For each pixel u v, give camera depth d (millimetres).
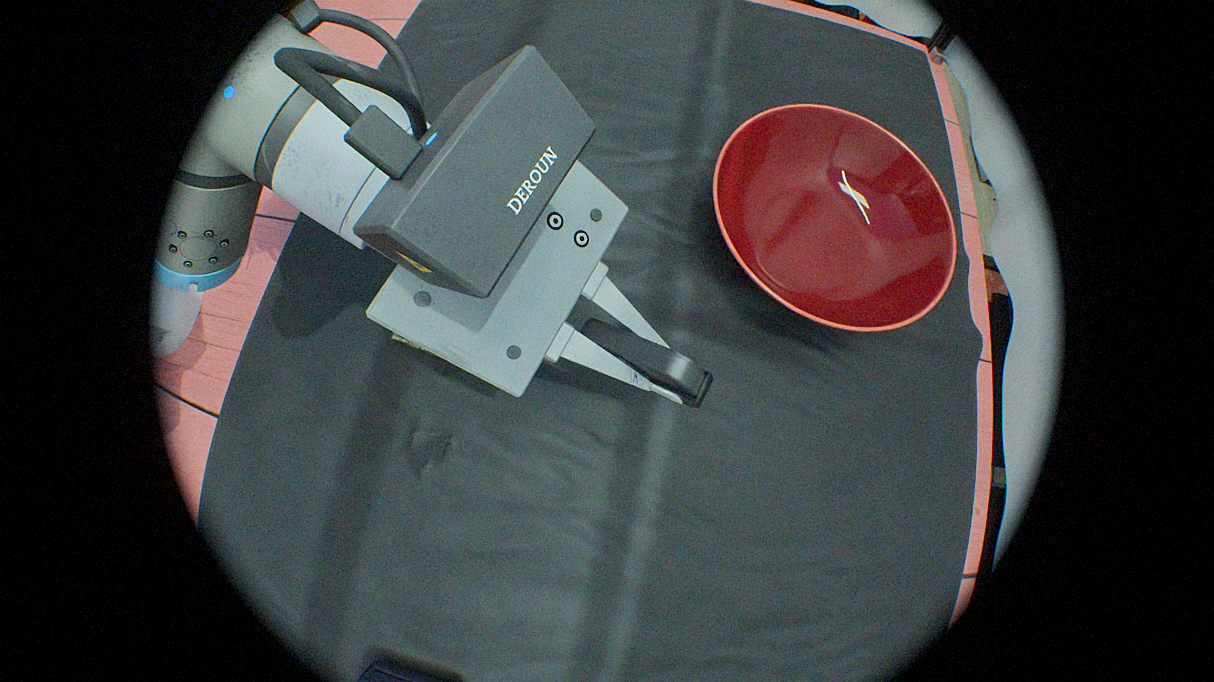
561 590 301
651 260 382
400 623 290
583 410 342
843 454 334
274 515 309
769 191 391
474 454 329
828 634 291
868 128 357
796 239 378
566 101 112
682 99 440
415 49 461
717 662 286
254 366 346
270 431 330
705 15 484
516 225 109
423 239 93
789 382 349
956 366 356
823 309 344
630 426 338
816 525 317
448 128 102
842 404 346
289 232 387
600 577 305
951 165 427
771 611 298
